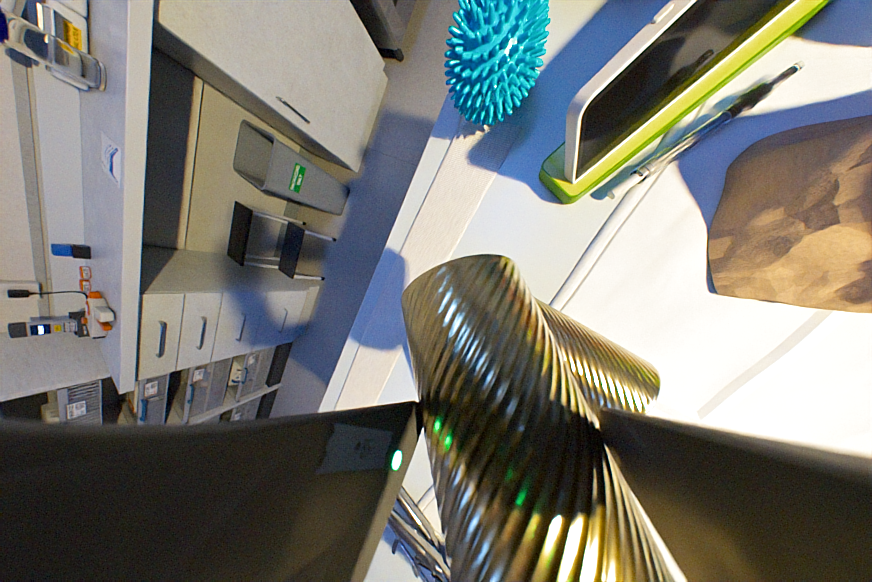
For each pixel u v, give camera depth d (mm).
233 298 1077
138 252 709
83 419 948
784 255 132
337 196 1329
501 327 64
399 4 937
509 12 133
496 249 222
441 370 66
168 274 960
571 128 134
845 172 107
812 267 126
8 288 826
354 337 321
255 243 1501
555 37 187
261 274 1356
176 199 1065
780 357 146
